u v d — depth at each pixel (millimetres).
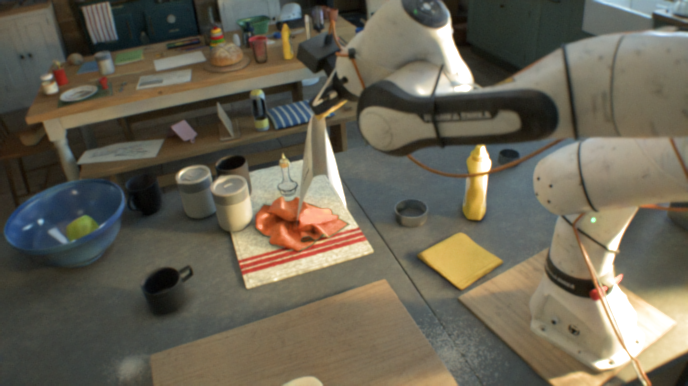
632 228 1193
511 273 1082
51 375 920
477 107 537
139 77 2794
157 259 1201
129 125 3637
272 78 2893
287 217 1256
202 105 3705
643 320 944
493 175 1428
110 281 1142
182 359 923
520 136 528
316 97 785
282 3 5099
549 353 900
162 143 2740
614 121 493
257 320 1024
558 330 926
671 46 445
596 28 3306
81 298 1097
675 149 568
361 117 633
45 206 1251
